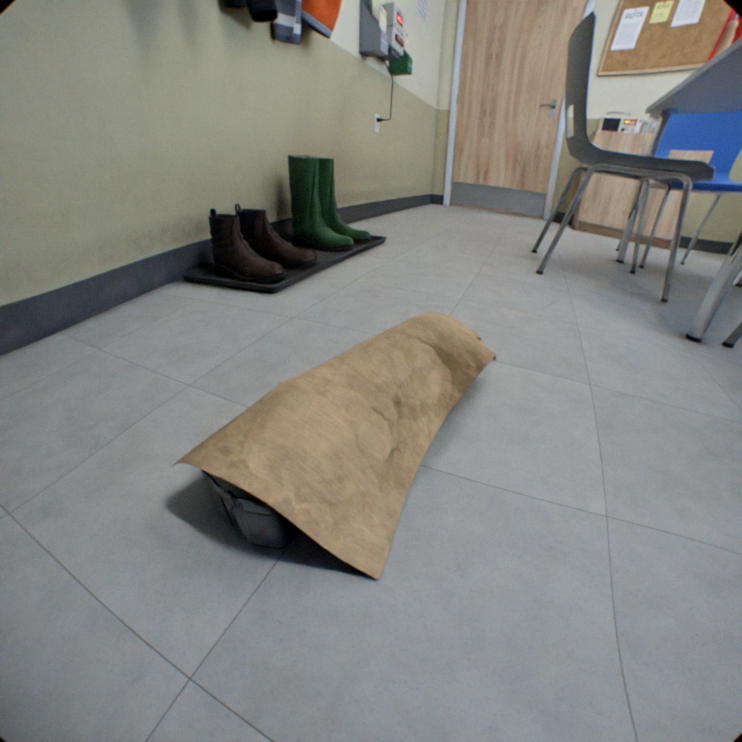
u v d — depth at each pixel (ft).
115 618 0.794
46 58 1.909
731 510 1.116
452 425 1.592
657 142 4.203
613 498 1.200
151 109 2.568
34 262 2.138
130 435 1.450
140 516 1.097
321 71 4.428
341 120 5.309
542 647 0.775
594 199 7.914
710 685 0.694
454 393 1.464
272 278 3.186
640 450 1.423
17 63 1.807
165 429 1.502
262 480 0.932
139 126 2.528
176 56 2.601
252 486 0.917
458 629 0.835
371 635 0.825
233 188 3.793
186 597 0.875
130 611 0.815
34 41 1.845
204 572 0.952
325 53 4.366
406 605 0.902
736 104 3.696
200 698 0.666
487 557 1.029
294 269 3.655
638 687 0.691
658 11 6.555
